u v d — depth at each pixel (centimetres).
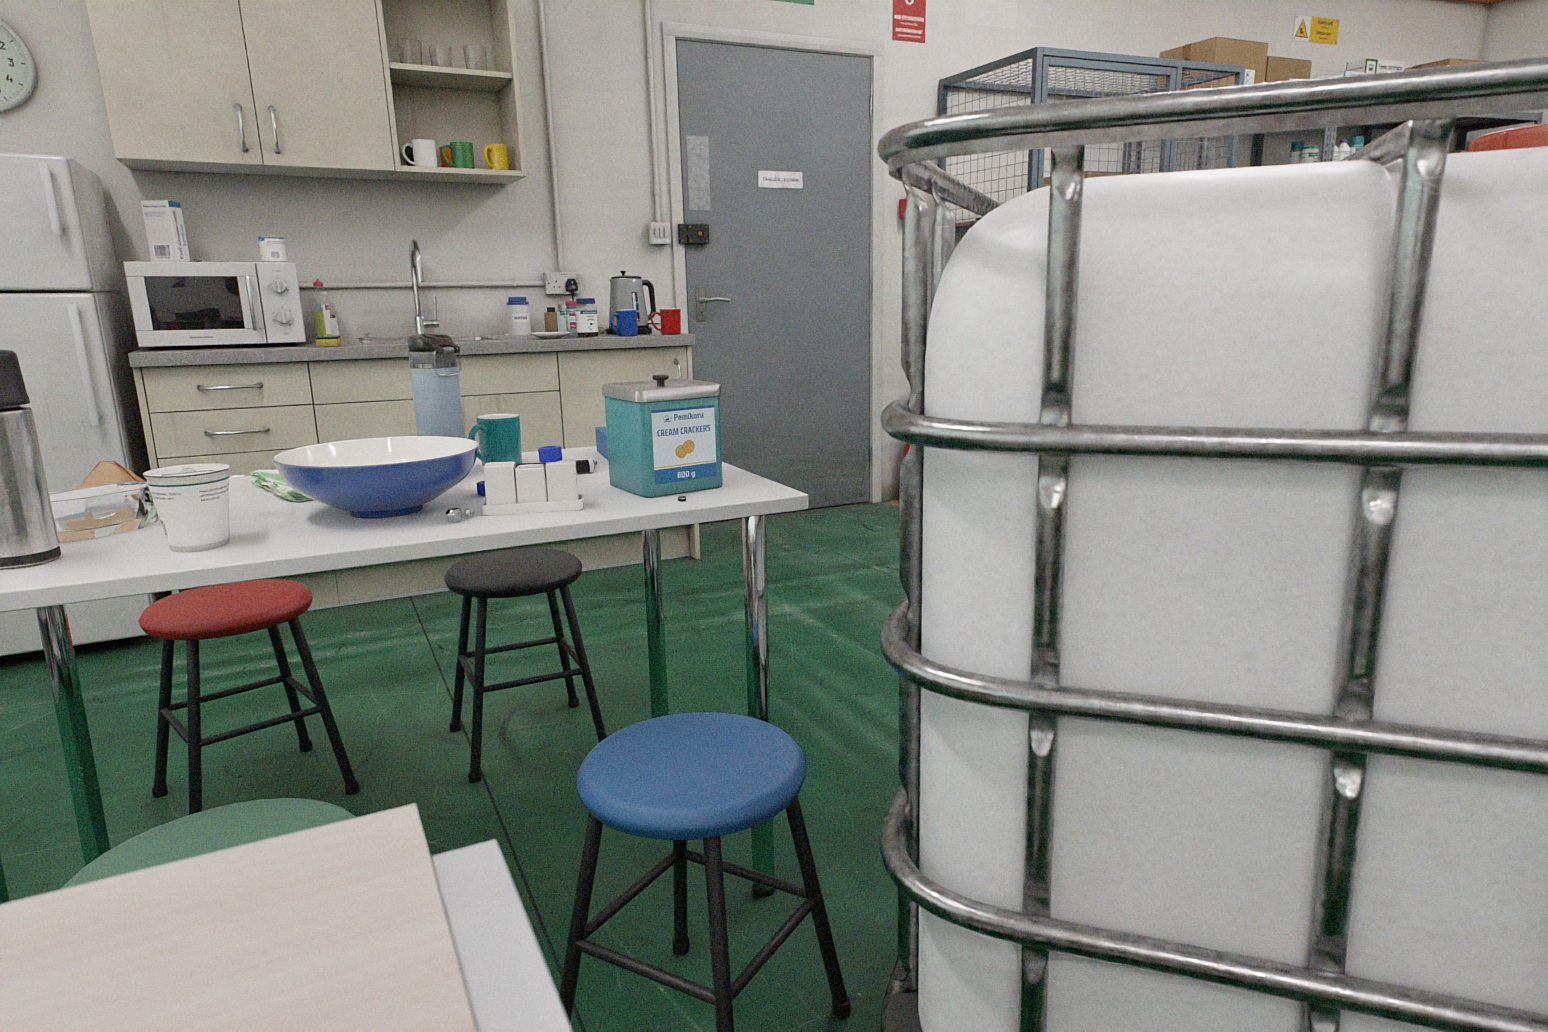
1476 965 75.8
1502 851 73.5
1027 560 80.1
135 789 223.3
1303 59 568.5
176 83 315.0
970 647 84.9
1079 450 73.3
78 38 328.4
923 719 93.9
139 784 225.5
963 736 87.2
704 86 420.5
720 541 427.5
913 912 103.9
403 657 298.7
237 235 357.1
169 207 325.8
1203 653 77.0
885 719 249.1
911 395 91.7
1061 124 68.8
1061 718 81.9
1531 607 69.4
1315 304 69.8
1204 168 462.3
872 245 469.6
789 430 470.2
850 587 358.6
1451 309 67.3
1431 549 70.5
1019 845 85.9
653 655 221.0
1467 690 71.8
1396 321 66.2
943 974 94.5
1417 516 70.3
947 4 463.1
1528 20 609.1
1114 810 82.1
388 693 272.2
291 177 360.9
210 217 352.6
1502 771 69.6
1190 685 77.9
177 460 314.1
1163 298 72.9
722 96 424.7
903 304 90.4
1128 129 68.1
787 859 189.3
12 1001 38.4
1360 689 72.5
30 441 124.8
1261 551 74.1
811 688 269.1
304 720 237.6
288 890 44.6
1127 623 78.4
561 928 170.7
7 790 224.9
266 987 38.5
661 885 182.0
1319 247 70.0
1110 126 68.3
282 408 323.9
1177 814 80.5
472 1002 37.7
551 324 399.5
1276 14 552.9
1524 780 72.0
